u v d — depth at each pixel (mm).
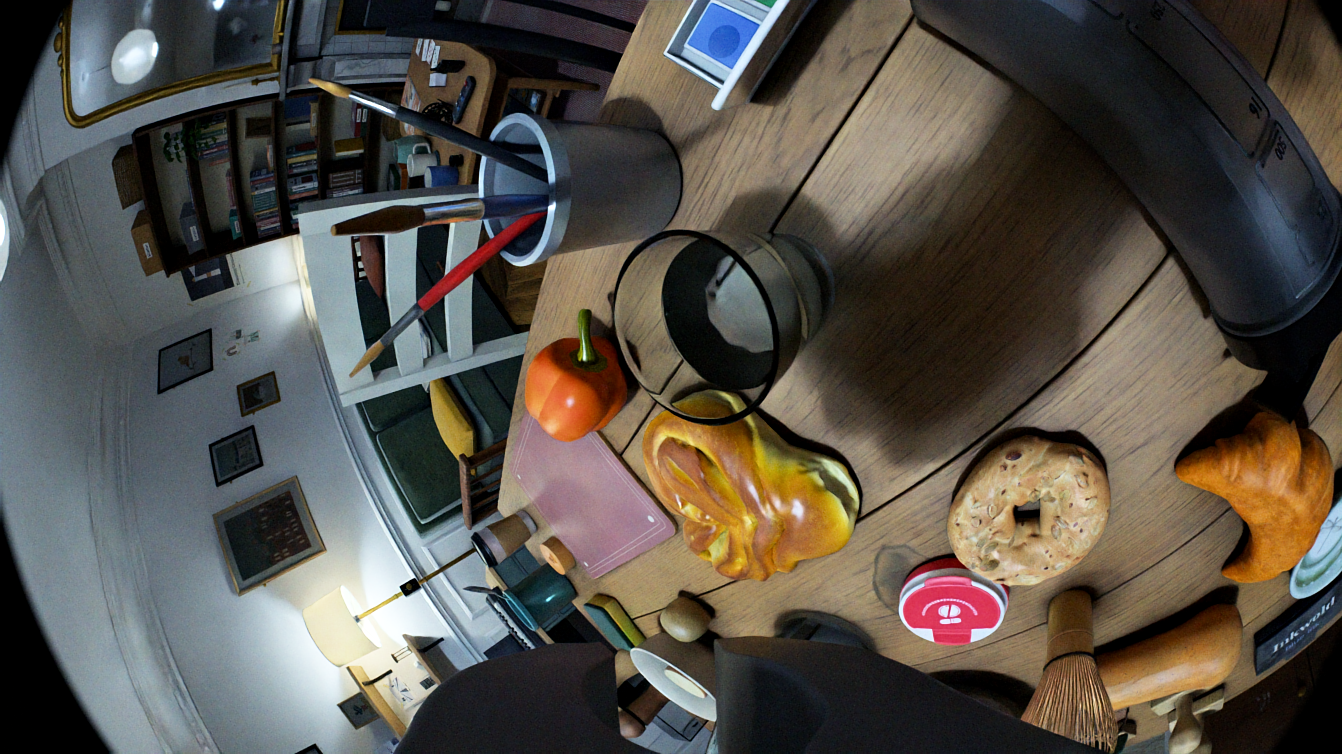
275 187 1465
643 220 222
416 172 1078
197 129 792
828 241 193
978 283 153
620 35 1046
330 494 1547
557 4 358
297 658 873
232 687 496
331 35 1117
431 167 982
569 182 165
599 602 510
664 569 390
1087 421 131
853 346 201
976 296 156
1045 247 129
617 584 482
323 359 1990
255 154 1338
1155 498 106
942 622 185
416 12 260
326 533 1402
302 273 2210
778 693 54
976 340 161
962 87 128
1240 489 50
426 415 1867
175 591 549
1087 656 98
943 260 161
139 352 952
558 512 497
